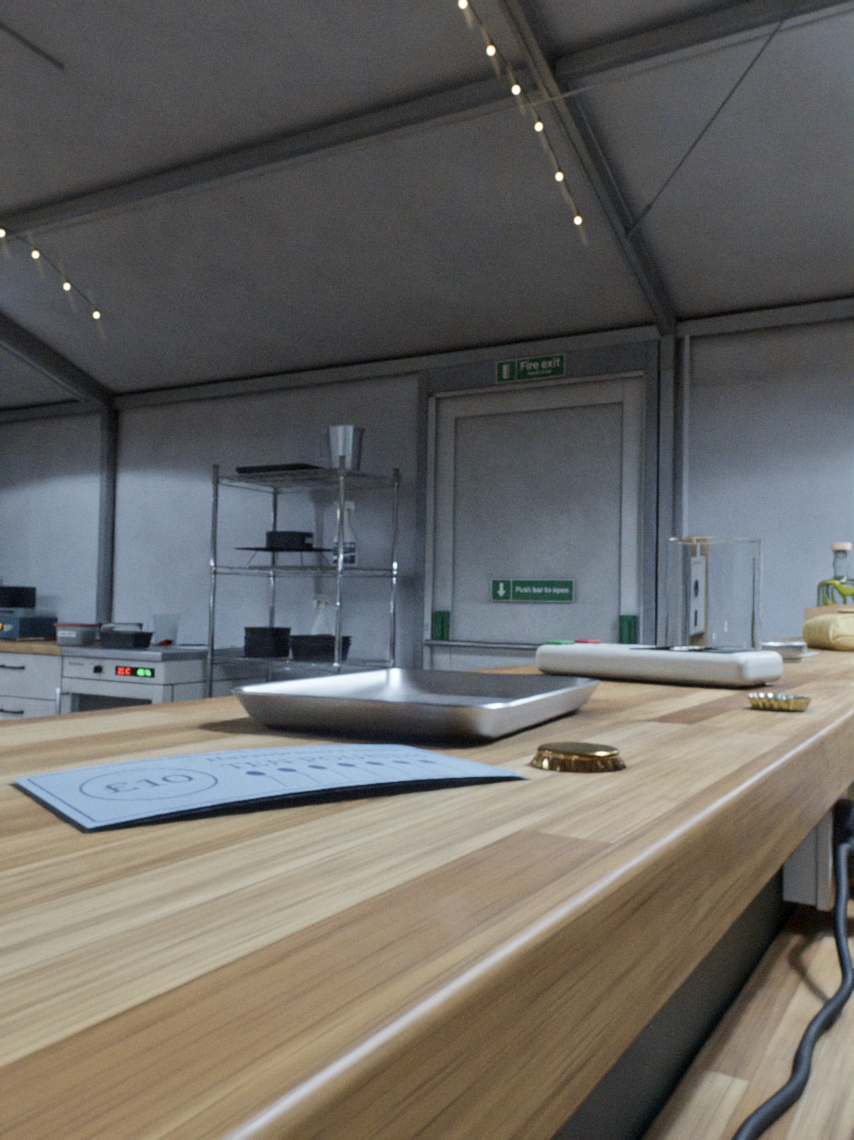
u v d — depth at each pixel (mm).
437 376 4055
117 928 152
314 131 2977
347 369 4317
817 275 3217
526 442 3877
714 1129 395
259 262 3720
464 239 3367
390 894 173
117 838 209
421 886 178
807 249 3107
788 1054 464
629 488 3640
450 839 214
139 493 5009
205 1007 123
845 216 2941
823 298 3323
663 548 3533
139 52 2845
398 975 135
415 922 158
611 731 408
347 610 4319
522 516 3874
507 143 2926
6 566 5535
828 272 3194
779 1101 407
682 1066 448
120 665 3985
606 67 2527
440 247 3433
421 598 4055
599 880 185
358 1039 115
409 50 2670
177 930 152
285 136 3072
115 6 2705
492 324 3836
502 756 334
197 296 4025
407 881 181
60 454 5329
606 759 307
